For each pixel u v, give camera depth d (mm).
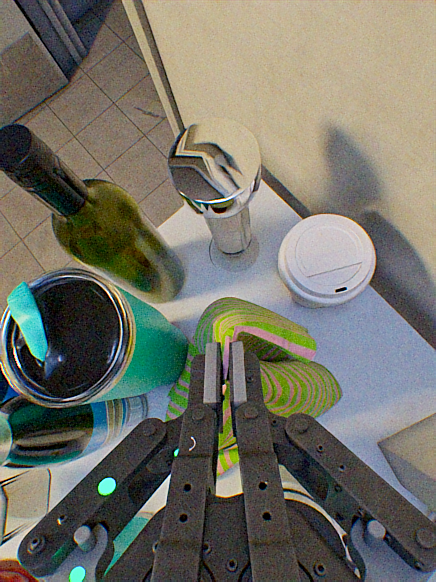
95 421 317
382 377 433
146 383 311
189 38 430
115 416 357
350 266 341
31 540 110
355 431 426
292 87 335
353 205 396
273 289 470
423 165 272
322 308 457
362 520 116
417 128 252
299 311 460
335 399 404
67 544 111
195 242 496
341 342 447
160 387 466
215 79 451
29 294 249
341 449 127
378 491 115
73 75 1484
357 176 351
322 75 292
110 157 1387
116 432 366
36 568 105
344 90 283
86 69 1481
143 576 103
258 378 162
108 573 105
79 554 114
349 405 432
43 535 112
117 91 1440
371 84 257
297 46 291
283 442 137
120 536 370
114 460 130
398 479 404
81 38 1515
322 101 315
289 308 463
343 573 100
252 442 132
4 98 1371
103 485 123
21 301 246
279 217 487
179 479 118
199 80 492
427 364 429
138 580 102
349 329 448
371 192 351
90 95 1454
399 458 349
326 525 220
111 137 1403
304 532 109
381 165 311
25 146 204
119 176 1366
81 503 119
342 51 257
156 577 95
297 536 108
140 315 269
